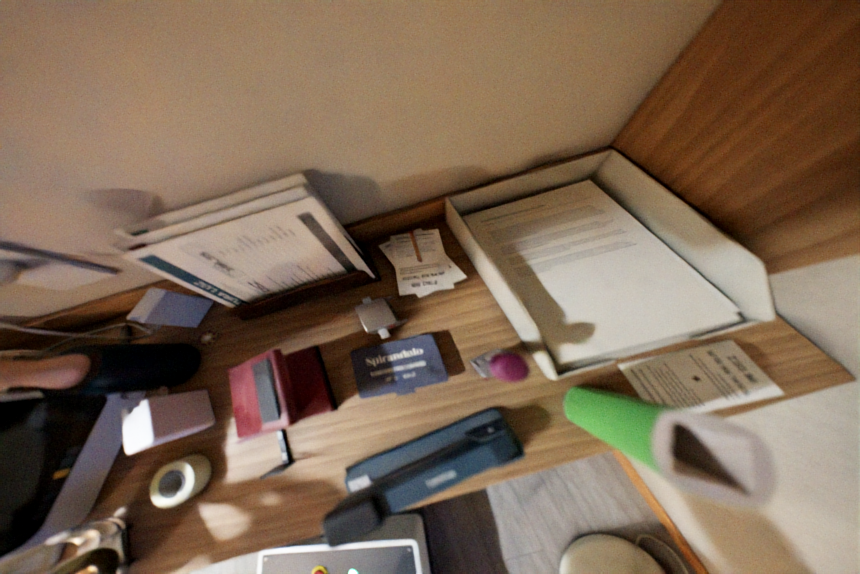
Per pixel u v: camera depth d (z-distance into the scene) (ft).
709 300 0.810
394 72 0.557
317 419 0.884
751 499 0.401
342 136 0.668
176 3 0.384
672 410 0.463
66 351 0.786
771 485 0.404
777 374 0.760
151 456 0.908
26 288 0.882
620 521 2.443
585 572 2.256
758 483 0.407
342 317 1.039
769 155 0.649
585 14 0.554
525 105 0.737
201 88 0.490
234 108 0.537
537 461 0.750
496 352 0.795
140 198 0.676
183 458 0.858
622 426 0.526
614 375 0.818
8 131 0.470
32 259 0.743
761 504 0.397
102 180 0.603
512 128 0.807
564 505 2.547
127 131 0.523
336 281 0.955
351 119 0.631
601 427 0.593
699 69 0.691
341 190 0.856
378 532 2.118
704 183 0.800
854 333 0.733
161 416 0.789
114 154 0.557
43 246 0.735
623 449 0.519
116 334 1.160
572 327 0.833
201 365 1.034
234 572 2.678
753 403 0.739
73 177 0.579
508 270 0.952
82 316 1.101
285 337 1.036
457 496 2.694
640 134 0.901
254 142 0.618
